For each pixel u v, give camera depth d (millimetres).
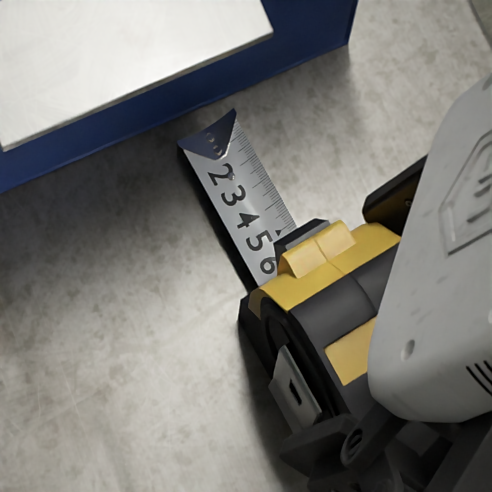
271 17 458
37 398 469
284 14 460
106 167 493
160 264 482
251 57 479
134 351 473
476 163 323
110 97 397
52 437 465
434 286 310
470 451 301
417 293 317
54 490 460
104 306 478
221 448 463
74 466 462
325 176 491
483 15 1451
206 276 481
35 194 490
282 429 465
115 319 477
